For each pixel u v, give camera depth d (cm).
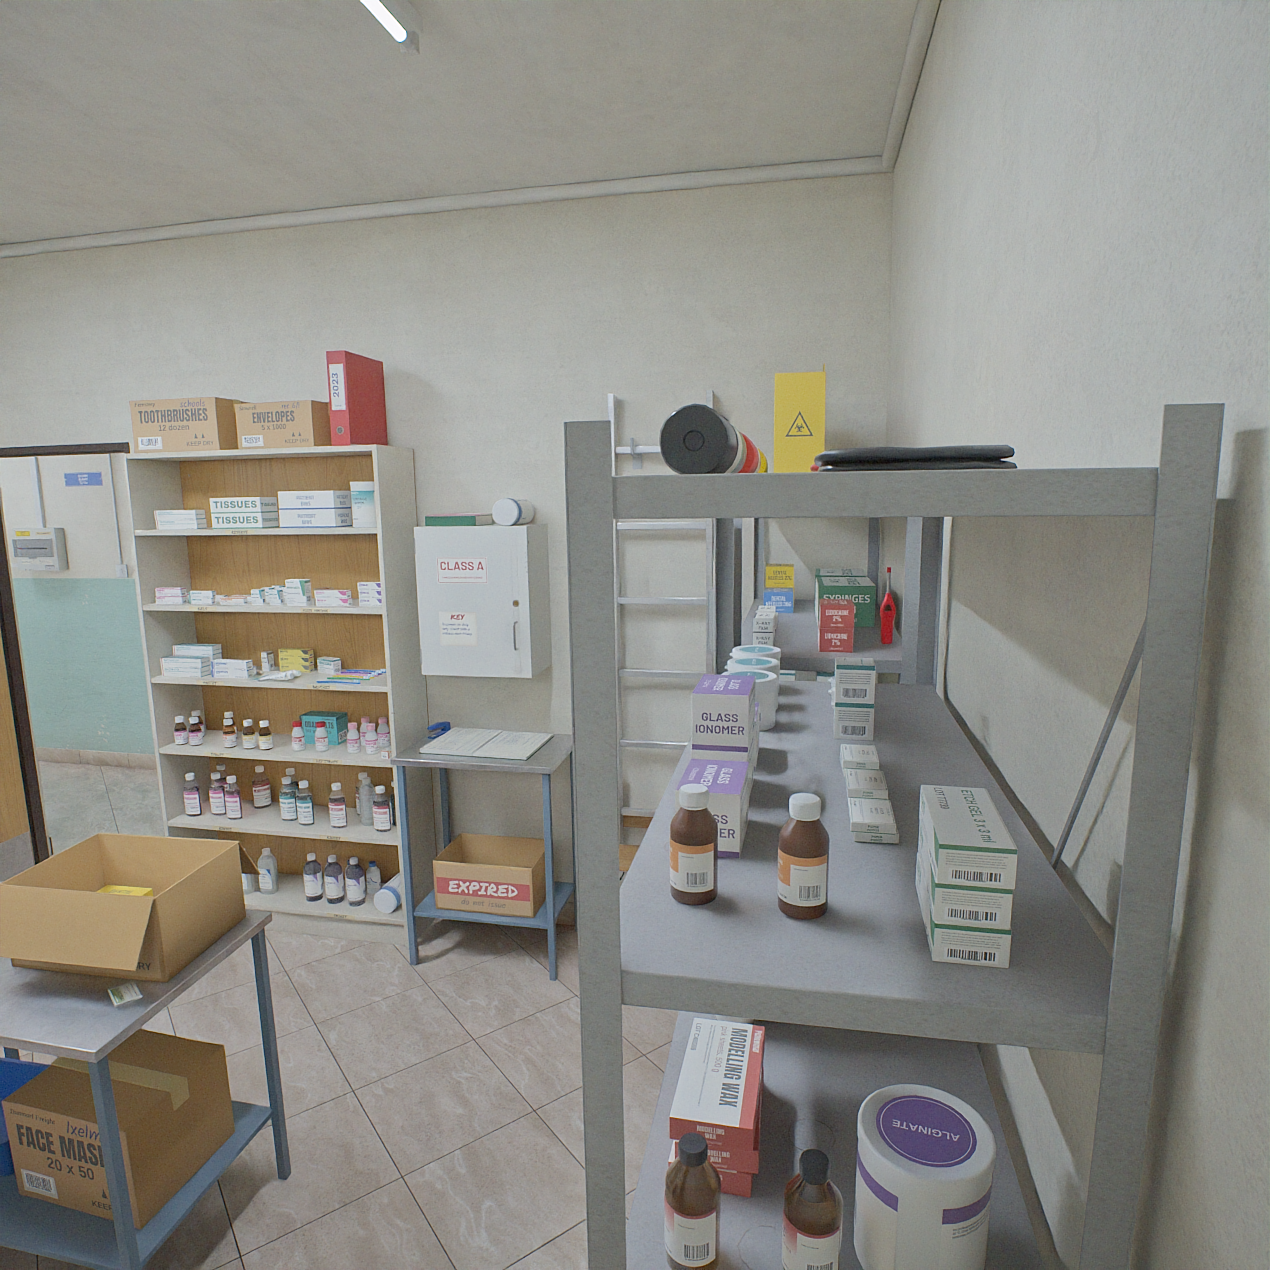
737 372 296.0
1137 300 70.7
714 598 167.6
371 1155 223.5
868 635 222.4
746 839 92.5
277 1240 197.0
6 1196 183.8
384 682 318.7
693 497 59.7
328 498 309.1
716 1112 92.8
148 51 199.0
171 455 313.6
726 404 298.6
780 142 260.8
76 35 190.7
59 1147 177.8
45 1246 171.1
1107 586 77.0
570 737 325.3
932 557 160.9
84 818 466.7
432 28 193.1
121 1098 181.3
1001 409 120.1
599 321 302.9
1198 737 58.6
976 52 139.8
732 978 65.9
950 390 162.9
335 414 296.7
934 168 186.3
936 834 67.8
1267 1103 48.3
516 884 307.7
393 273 315.6
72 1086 185.0
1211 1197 54.4
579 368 307.3
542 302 306.0
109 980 176.3
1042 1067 93.2
